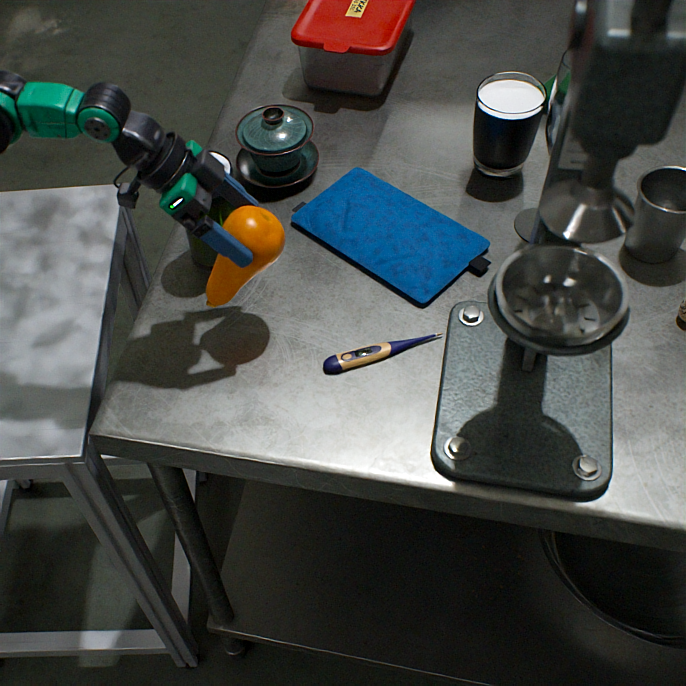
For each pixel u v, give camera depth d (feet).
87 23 9.748
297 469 2.661
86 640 4.935
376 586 4.692
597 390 2.660
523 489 2.532
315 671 5.152
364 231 3.135
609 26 1.537
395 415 2.730
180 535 3.629
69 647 4.919
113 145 2.411
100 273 3.459
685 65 1.526
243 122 3.380
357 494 2.709
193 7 9.740
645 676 4.280
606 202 1.877
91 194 3.756
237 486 5.963
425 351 2.871
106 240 3.572
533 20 3.953
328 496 5.050
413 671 4.429
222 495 5.932
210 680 5.179
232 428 2.758
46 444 2.983
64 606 5.552
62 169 8.224
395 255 3.054
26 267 3.520
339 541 4.872
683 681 4.249
